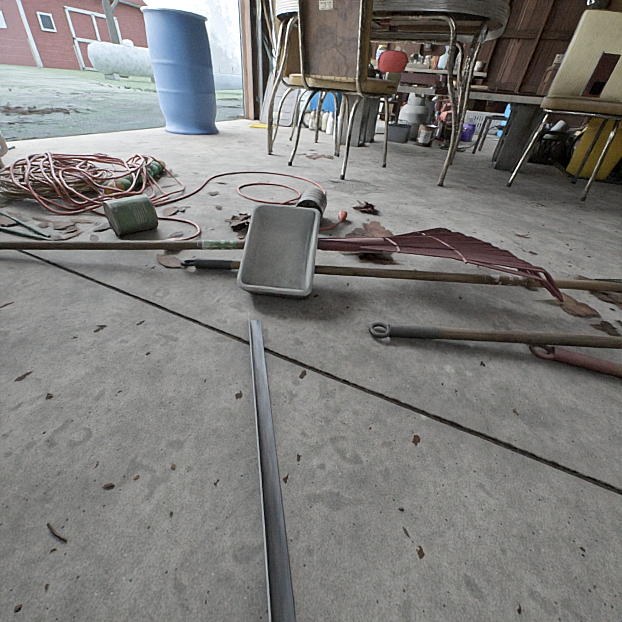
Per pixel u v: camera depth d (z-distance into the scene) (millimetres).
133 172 1180
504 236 1122
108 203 836
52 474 368
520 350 612
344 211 1116
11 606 275
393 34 2058
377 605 294
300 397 485
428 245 747
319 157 2054
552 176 2152
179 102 2306
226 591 295
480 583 313
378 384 517
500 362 580
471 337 596
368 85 1452
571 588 314
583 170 2126
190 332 587
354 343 595
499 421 473
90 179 1091
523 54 4887
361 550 328
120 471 376
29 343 534
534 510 372
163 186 1298
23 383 468
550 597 307
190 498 357
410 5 1274
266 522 341
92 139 2031
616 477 413
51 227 913
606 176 2107
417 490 382
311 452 413
